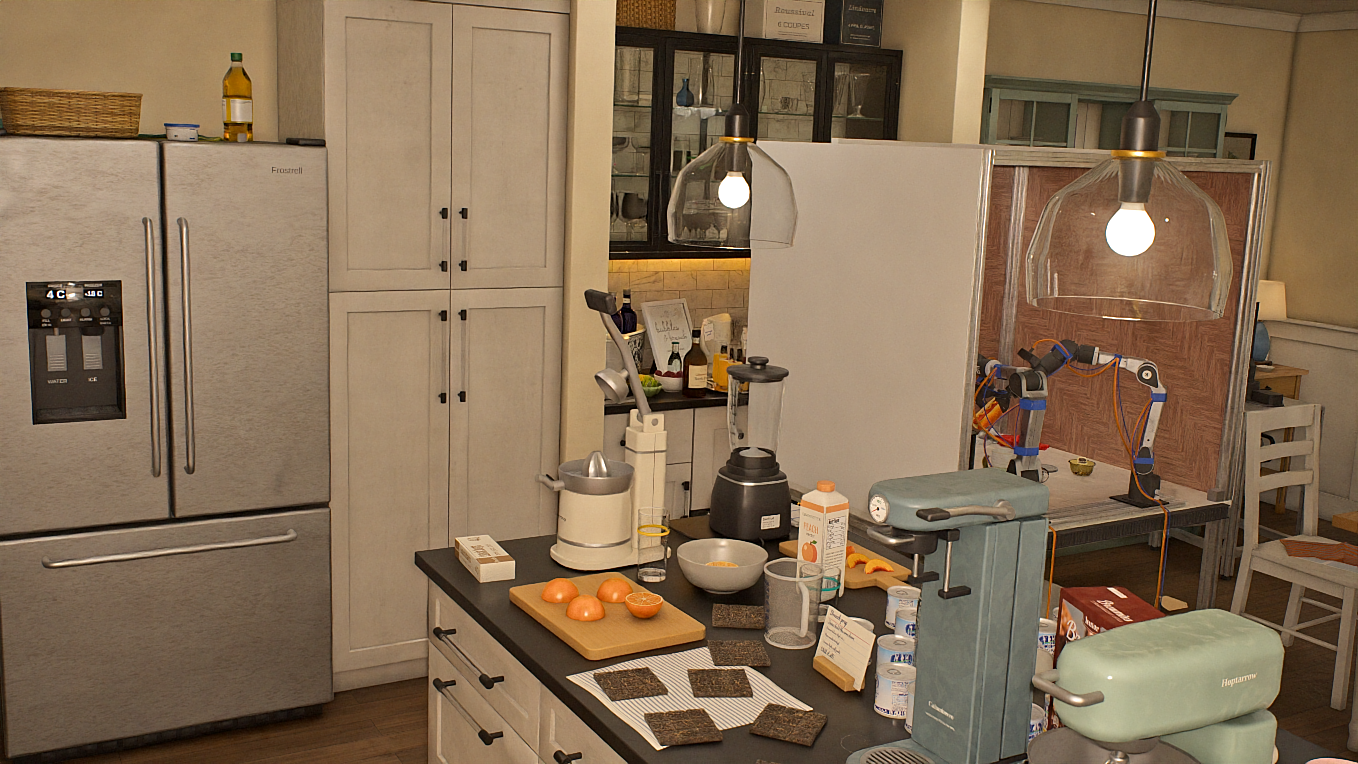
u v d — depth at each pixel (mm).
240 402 3750
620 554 2799
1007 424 5119
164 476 3682
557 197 4287
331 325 3992
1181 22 6426
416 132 4025
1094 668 1502
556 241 4312
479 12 4050
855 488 3993
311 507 3928
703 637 2425
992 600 1848
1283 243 6988
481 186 4159
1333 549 4704
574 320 4341
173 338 3630
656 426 2837
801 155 4132
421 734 4015
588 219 4302
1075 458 4766
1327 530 6647
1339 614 4799
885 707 2128
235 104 4117
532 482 4430
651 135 4740
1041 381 3791
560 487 2777
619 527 2788
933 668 1936
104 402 3669
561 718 2283
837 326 4024
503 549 2905
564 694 2191
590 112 4240
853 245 3933
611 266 5104
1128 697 1490
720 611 2543
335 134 3898
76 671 3656
